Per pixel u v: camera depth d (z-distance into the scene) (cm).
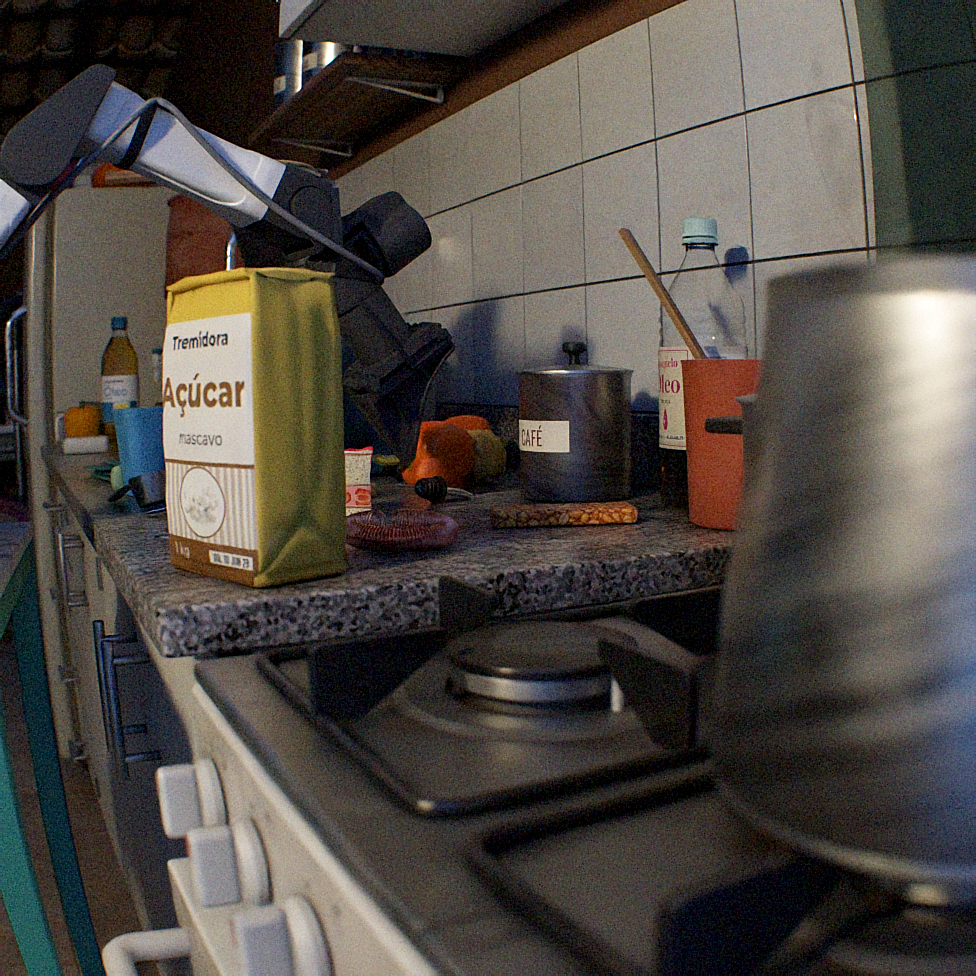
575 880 28.8
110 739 94.9
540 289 132.0
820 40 82.7
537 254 132.0
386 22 128.0
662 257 108.3
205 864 40.5
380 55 142.4
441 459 109.5
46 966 58.8
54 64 361.6
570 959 24.2
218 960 42.9
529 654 45.1
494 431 143.1
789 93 87.7
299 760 39.0
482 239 145.6
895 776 19.4
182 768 48.0
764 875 21.3
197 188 82.1
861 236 82.2
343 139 190.1
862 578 20.3
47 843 202.0
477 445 116.4
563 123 123.7
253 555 59.6
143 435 108.4
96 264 226.8
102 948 159.6
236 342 58.7
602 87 115.2
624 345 116.1
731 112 95.5
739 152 95.3
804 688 21.4
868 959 22.2
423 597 62.1
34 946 58.5
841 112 82.0
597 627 50.2
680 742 38.1
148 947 50.0
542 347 132.6
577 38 120.3
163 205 232.8
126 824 140.0
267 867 40.8
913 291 19.7
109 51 367.8
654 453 110.0
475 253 147.9
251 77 266.5
